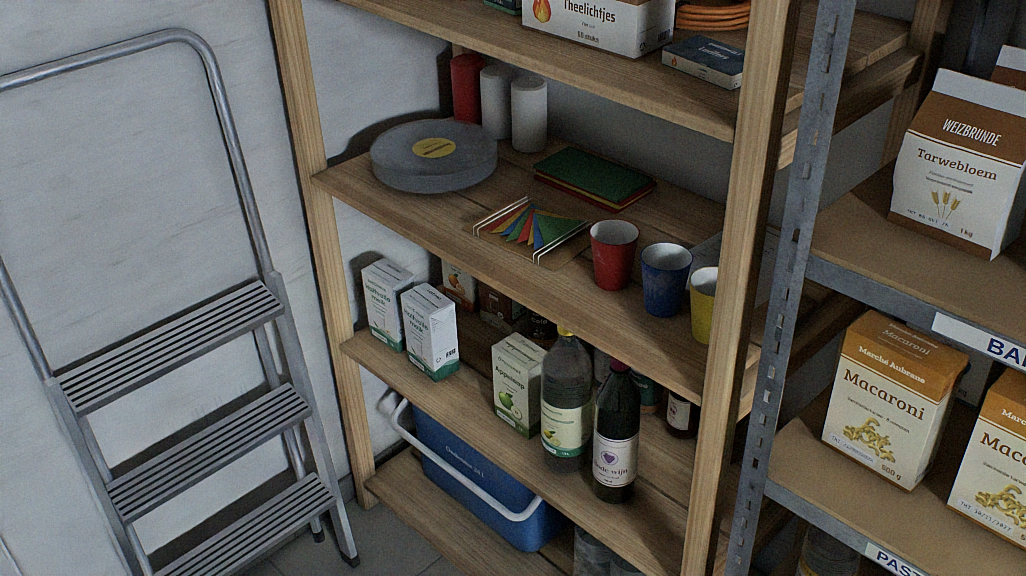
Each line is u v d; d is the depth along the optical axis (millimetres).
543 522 1973
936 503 1125
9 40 1323
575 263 1461
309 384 1852
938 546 1072
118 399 1694
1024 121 892
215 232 1700
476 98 1843
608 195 1571
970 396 1252
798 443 1212
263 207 1754
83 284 1555
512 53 1179
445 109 1992
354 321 2052
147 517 1854
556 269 1446
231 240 1732
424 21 1280
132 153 1524
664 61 1127
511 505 1941
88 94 1434
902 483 1137
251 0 1567
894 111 1263
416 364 1875
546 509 1958
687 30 1226
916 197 972
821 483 1155
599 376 1787
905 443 1108
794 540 1780
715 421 1195
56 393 1490
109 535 1804
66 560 1755
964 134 920
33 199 1438
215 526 1998
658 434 1709
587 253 1484
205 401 1841
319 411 2087
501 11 1304
